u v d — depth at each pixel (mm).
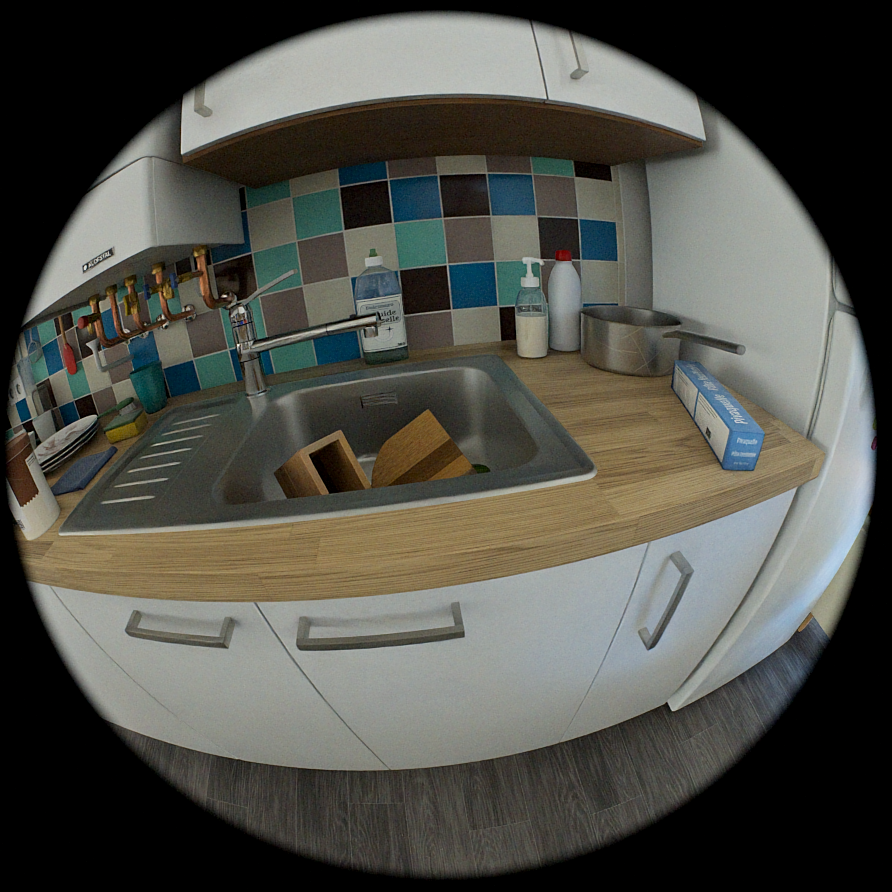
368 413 710
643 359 574
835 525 438
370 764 630
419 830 586
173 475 454
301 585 298
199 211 456
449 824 600
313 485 465
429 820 614
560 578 358
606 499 330
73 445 564
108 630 355
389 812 637
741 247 434
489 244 740
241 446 504
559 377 614
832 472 350
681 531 327
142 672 411
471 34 275
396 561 294
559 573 354
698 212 507
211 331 747
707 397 392
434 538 312
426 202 684
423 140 514
